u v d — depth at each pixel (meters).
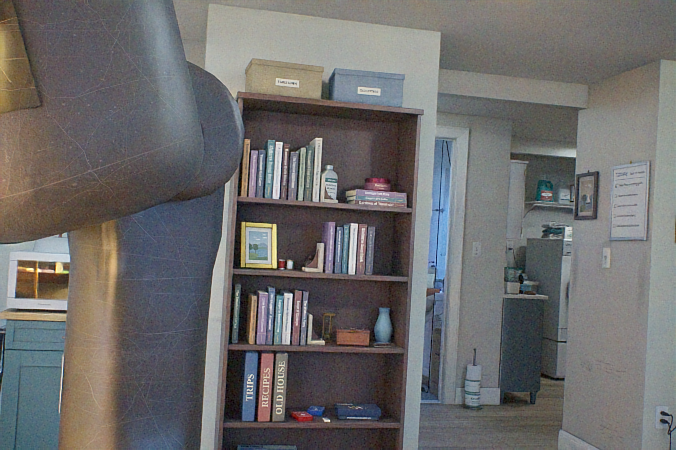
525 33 3.407
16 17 0.136
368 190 3.114
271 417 3.033
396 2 3.073
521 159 7.687
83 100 0.145
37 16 0.139
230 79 3.250
